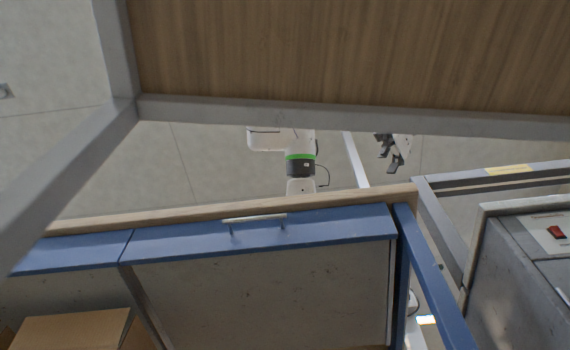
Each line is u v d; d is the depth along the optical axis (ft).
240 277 2.894
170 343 3.426
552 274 2.184
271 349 3.464
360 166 7.678
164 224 3.055
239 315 3.165
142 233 2.974
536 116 1.903
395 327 3.538
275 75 1.800
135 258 2.725
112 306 3.068
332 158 11.751
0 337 2.778
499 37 1.717
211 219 3.033
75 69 10.033
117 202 12.597
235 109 1.771
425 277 2.284
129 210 12.801
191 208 3.080
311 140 3.841
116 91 1.712
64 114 10.762
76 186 1.252
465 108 1.914
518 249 2.382
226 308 3.108
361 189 3.011
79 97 10.479
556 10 1.656
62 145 1.308
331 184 12.321
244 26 1.671
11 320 3.152
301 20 1.661
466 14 1.658
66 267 2.744
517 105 1.910
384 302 3.100
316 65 1.776
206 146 11.431
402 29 1.690
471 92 1.866
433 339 17.515
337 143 11.449
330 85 1.833
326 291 3.007
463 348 1.870
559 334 1.995
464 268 3.223
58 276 2.853
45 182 1.108
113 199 12.522
